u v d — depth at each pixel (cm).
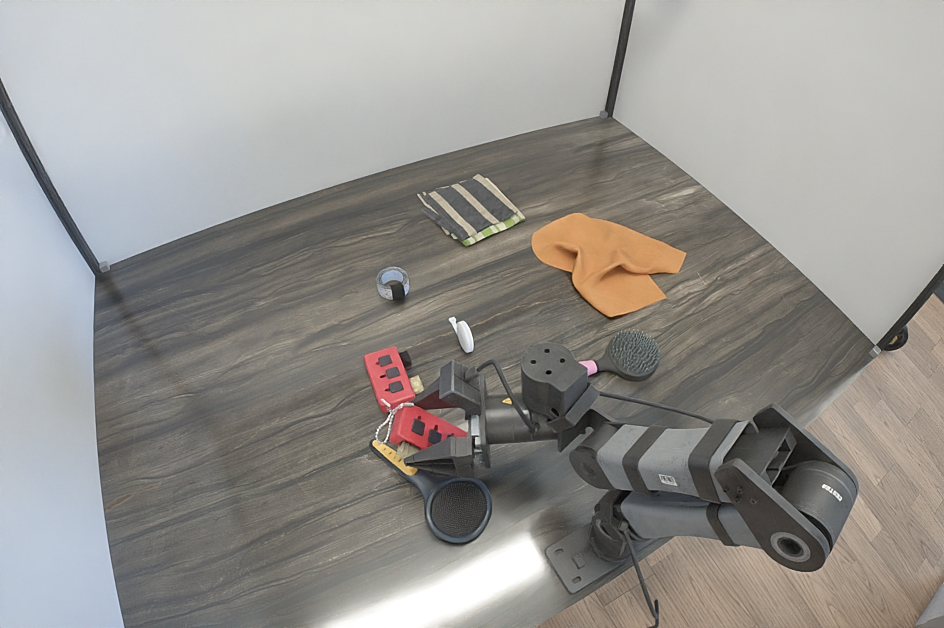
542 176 120.8
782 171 96.8
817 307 93.7
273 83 92.7
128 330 88.2
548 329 90.0
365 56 98.2
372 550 64.2
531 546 64.7
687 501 44.4
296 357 85.3
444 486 67.3
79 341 79.4
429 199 113.3
